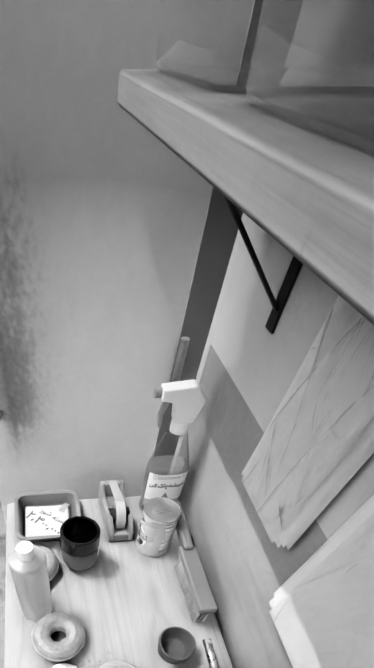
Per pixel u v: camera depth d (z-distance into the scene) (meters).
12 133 0.439
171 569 0.713
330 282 0.115
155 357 0.654
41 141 0.444
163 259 0.535
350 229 0.105
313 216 0.118
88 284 0.565
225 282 0.550
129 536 0.737
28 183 0.475
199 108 0.194
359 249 0.102
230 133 0.163
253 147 0.147
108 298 0.580
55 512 0.778
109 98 0.414
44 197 0.485
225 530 0.610
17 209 0.496
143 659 0.612
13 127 0.435
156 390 0.569
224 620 0.641
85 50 0.388
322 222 0.115
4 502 0.998
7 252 0.536
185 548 0.657
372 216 0.098
